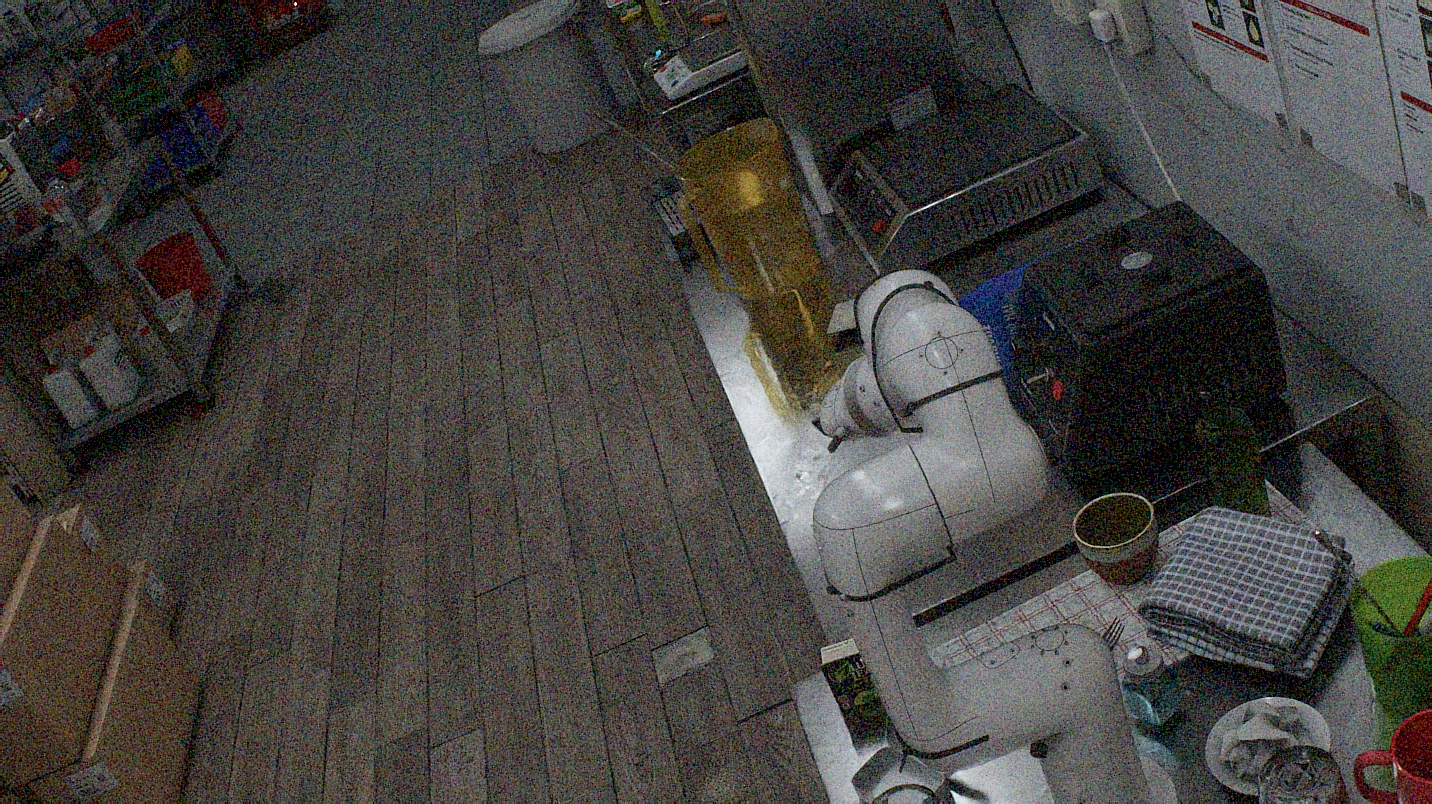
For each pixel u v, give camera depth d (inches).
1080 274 64.58
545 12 229.73
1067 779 43.37
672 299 173.75
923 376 38.70
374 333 203.55
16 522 126.24
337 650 138.02
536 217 216.49
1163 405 62.86
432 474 160.69
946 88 97.14
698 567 126.44
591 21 306.04
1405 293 56.40
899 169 91.08
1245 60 61.91
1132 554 56.31
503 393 170.69
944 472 38.23
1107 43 73.14
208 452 192.19
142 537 178.06
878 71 95.73
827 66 94.95
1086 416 62.62
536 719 117.52
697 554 128.12
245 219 285.48
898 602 39.62
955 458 38.27
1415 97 48.52
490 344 184.03
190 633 152.34
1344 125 55.20
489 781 113.18
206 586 159.93
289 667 138.82
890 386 40.44
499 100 281.34
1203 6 63.68
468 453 161.44
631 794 105.79
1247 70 62.20
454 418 170.30
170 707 133.11
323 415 186.66
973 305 70.96
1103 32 72.31
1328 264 62.93
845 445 75.37
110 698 122.87
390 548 150.57
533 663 124.11
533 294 192.07
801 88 95.34
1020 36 95.33
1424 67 46.94
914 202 86.28
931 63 96.12
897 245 86.32
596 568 132.52
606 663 120.17
